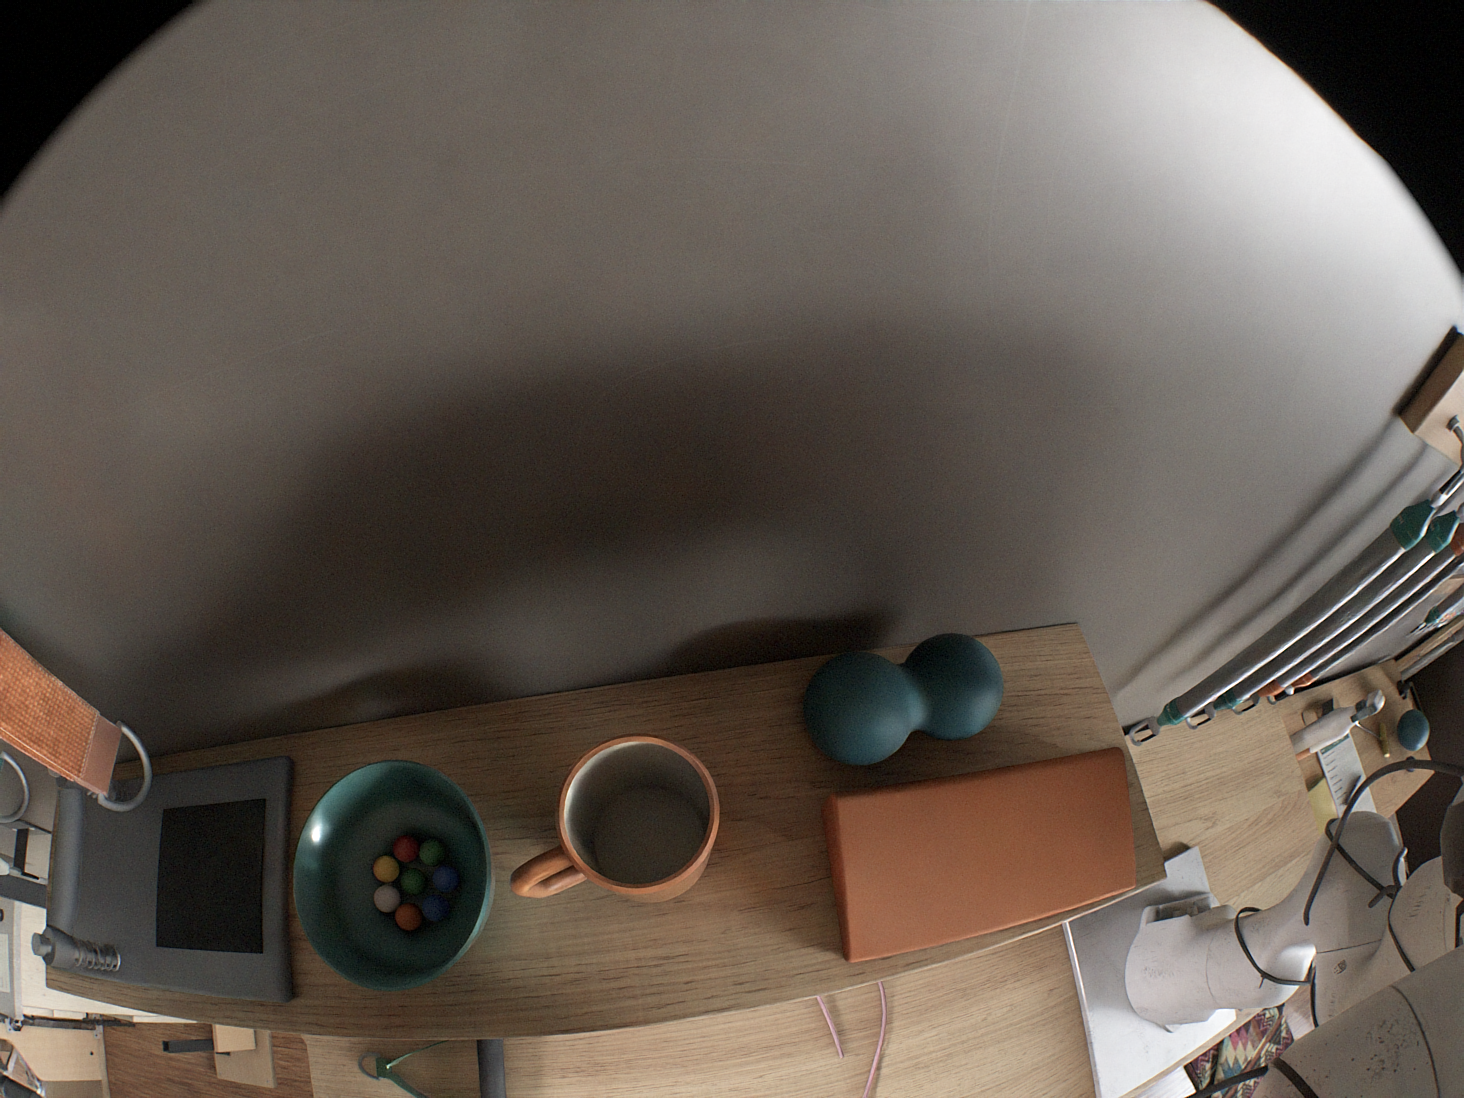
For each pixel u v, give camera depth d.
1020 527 0.269
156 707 0.269
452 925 0.283
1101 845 0.296
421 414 0.161
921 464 0.221
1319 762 0.796
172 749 0.323
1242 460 0.222
